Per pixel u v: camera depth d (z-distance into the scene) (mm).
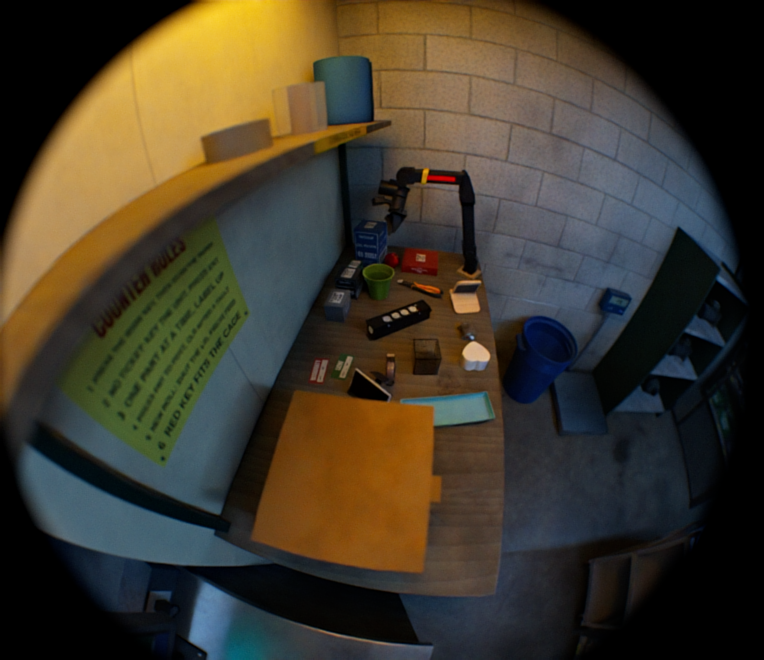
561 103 660
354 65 508
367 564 315
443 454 649
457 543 491
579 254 1196
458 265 1231
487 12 422
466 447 657
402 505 379
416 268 1161
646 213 836
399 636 359
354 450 447
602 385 1630
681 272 791
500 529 499
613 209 925
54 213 132
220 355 545
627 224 941
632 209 867
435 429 699
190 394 455
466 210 943
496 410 723
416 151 1056
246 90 389
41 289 102
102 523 205
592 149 760
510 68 625
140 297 315
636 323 1272
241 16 226
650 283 1105
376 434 466
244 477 610
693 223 665
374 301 1060
